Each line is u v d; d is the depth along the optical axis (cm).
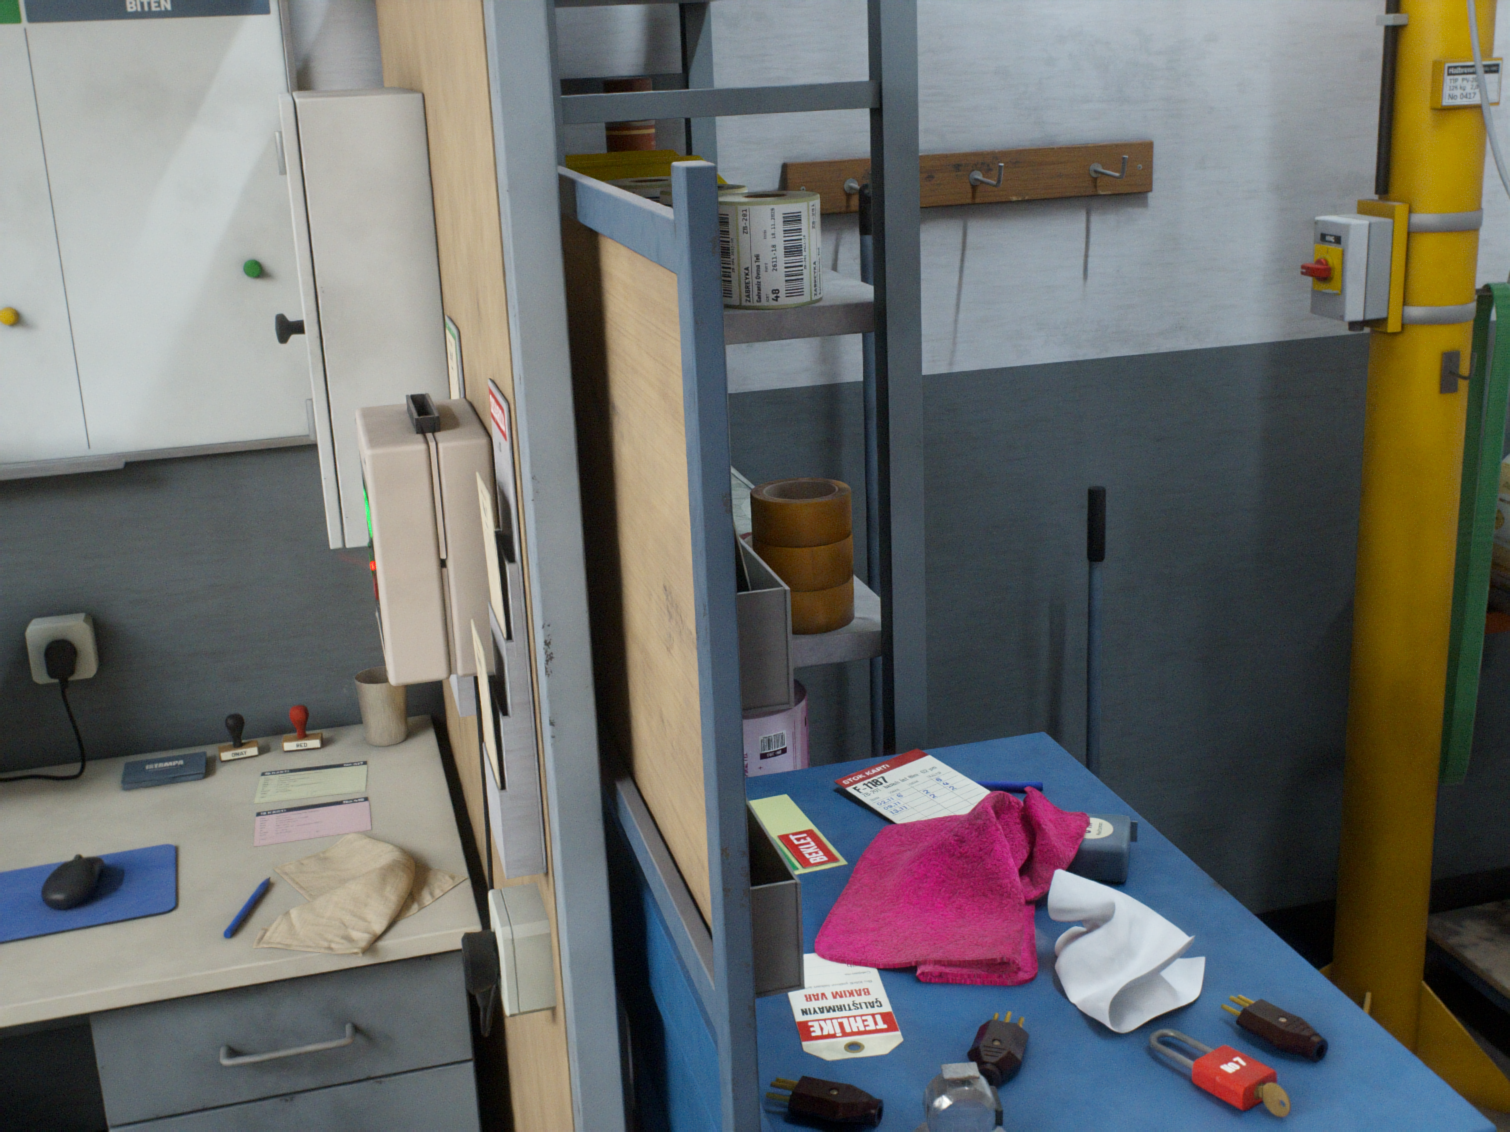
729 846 95.7
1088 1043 125.1
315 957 191.6
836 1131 116.3
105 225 228.1
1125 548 284.8
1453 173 235.3
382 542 141.3
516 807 135.1
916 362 169.8
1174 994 128.7
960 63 255.7
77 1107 260.7
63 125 223.6
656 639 117.2
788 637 100.2
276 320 174.5
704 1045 117.6
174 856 215.3
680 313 89.5
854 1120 116.0
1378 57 274.0
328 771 239.6
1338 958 275.6
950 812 161.5
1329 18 269.9
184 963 190.5
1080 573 283.7
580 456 141.7
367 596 252.3
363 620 253.1
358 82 233.5
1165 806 300.4
